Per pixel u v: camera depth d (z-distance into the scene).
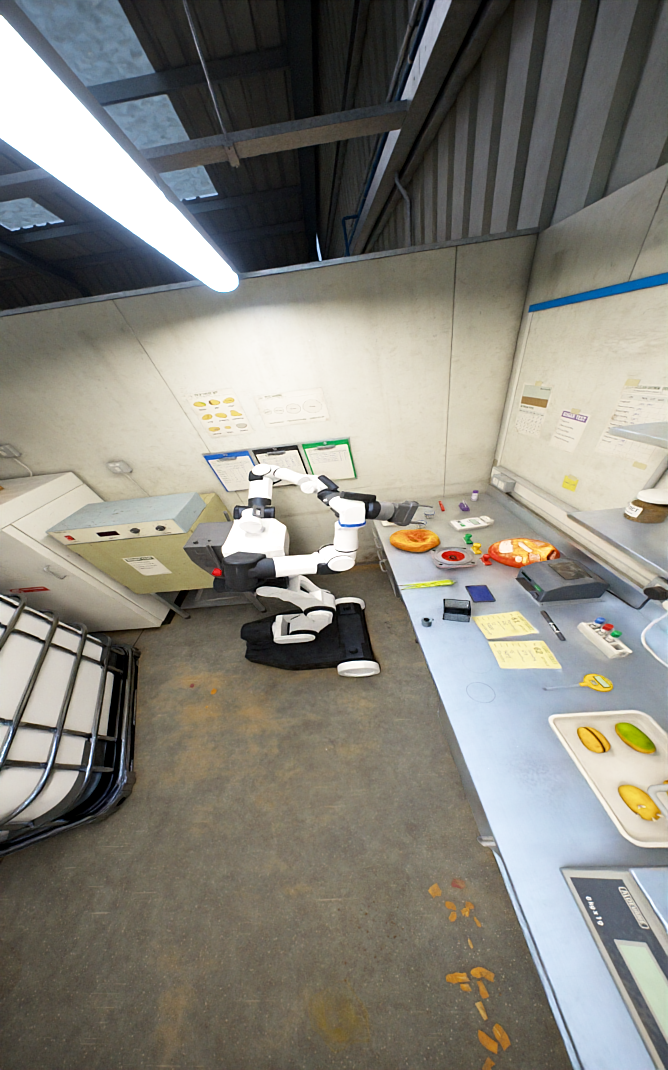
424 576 1.301
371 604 2.147
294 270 1.111
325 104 3.579
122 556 1.568
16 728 1.050
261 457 1.695
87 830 1.237
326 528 2.193
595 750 0.684
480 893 0.979
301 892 1.025
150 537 1.463
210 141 1.510
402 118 1.506
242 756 1.405
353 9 2.035
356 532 0.959
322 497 1.232
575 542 1.291
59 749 1.179
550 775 0.676
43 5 2.925
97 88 3.657
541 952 0.486
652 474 0.865
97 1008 0.880
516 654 0.937
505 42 1.082
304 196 5.969
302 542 2.305
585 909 0.500
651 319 0.784
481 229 1.451
